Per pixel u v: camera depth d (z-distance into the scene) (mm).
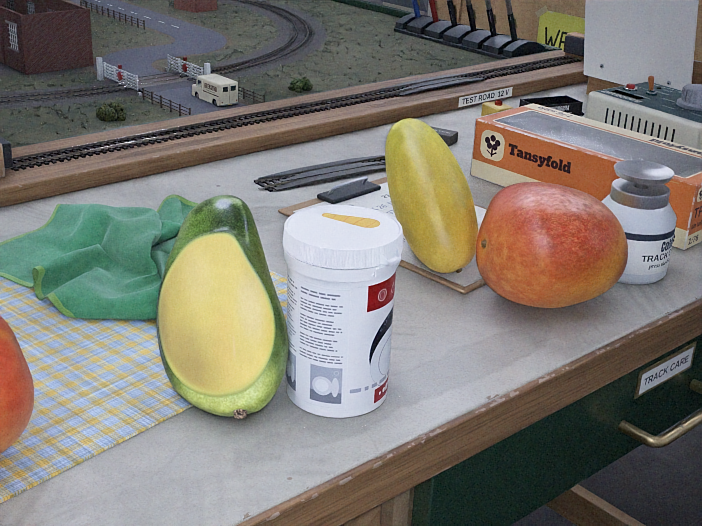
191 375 577
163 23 1621
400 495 621
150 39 1511
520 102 1157
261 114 1097
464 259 748
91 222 777
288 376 600
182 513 503
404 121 812
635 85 1153
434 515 625
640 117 1070
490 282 713
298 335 576
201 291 596
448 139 1079
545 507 1844
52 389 601
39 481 519
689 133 1024
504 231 686
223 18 1684
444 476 617
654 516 1831
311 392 585
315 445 562
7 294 714
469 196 768
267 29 1614
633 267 767
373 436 573
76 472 531
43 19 1279
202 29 1590
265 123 1071
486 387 627
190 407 593
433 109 1191
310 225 571
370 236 559
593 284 694
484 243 711
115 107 1124
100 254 752
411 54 1484
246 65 1366
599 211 694
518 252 677
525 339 687
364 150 1057
